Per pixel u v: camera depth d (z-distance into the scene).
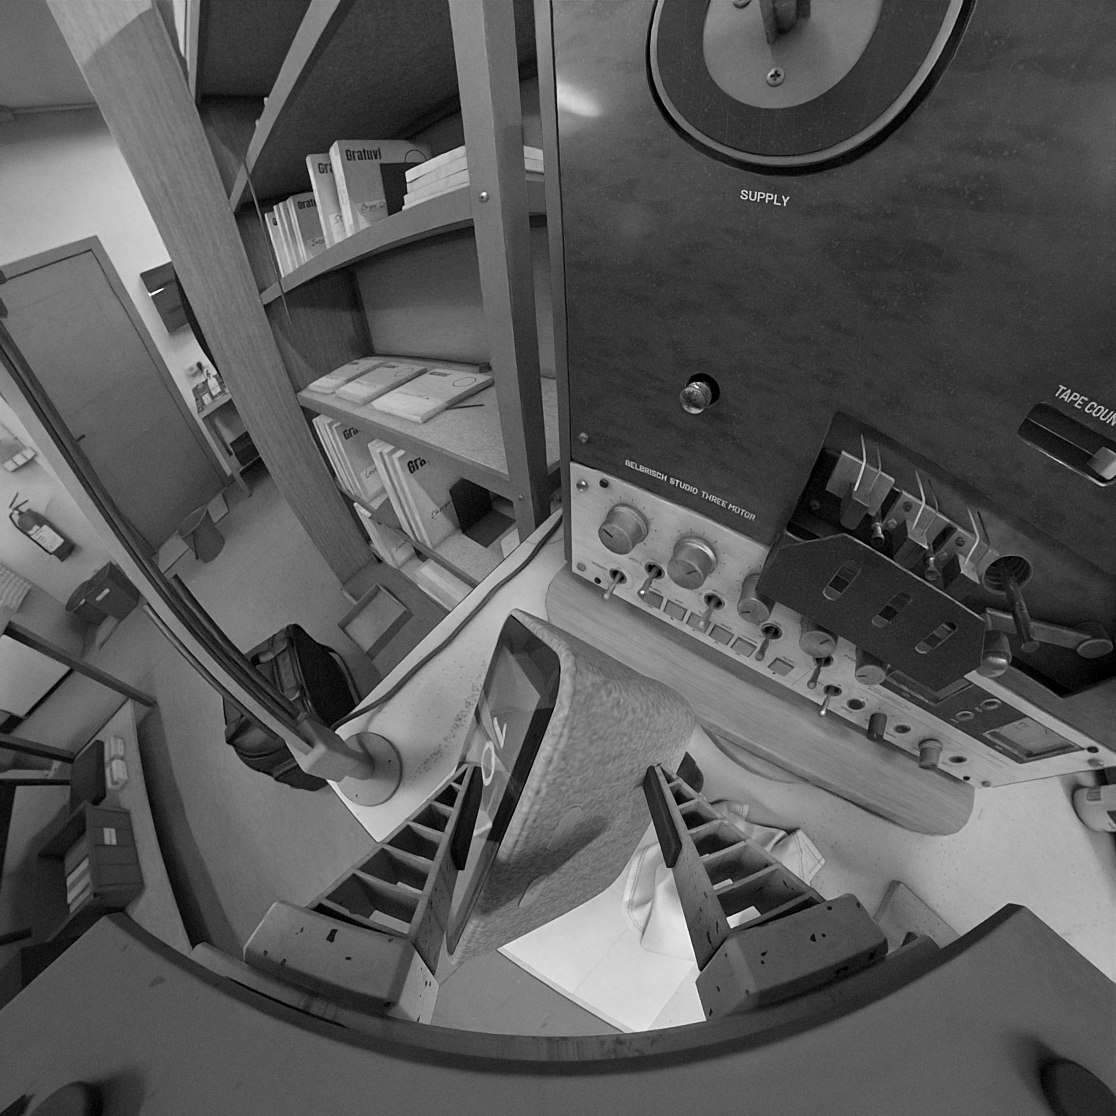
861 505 0.108
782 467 0.142
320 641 1.215
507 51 0.100
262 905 0.528
